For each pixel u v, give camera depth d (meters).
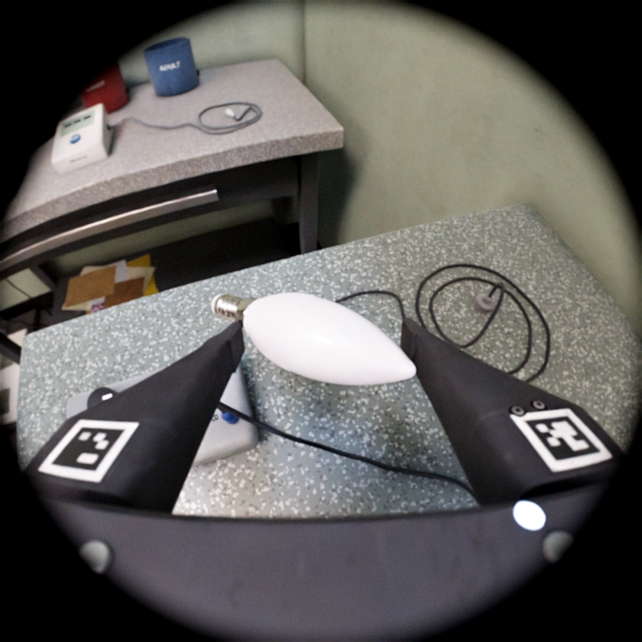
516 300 0.269
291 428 0.211
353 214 0.910
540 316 0.261
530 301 0.269
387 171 0.650
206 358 0.104
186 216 0.692
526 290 0.279
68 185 0.495
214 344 0.115
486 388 0.082
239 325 0.136
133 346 0.241
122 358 0.235
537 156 0.315
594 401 0.221
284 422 0.213
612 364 0.238
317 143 0.598
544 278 0.288
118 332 0.247
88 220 0.589
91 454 0.060
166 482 0.068
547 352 0.241
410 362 0.117
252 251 1.251
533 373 0.234
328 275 0.283
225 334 0.124
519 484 0.055
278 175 0.690
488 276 0.286
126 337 0.245
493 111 0.348
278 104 0.648
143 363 0.233
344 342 0.113
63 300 1.111
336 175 0.943
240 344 0.136
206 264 1.211
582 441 0.059
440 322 0.258
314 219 0.840
